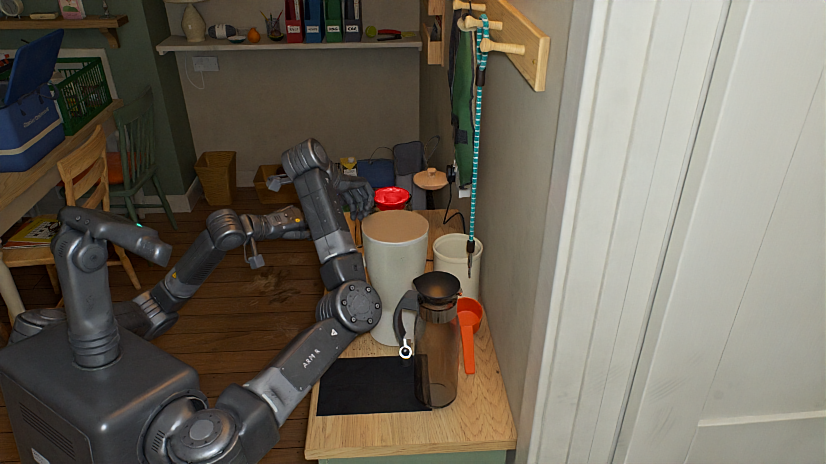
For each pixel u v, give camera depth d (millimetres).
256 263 1233
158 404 834
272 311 2840
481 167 1473
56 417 817
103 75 3160
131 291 2984
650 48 630
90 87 3006
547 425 942
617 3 615
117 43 3159
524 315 1059
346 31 3293
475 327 1367
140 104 2907
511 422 1169
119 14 3112
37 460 917
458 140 1324
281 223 1330
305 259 3238
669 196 738
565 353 864
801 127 660
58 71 3235
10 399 898
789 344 852
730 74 622
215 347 2618
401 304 1123
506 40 1058
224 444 795
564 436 958
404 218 1298
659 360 828
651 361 831
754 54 611
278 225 1325
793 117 653
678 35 623
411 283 1284
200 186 3928
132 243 833
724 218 714
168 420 823
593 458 990
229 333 2700
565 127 737
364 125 3871
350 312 1001
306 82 3704
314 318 2793
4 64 3191
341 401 1217
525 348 1059
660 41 626
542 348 881
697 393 871
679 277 754
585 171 714
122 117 2767
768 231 744
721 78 637
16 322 1007
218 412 837
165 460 815
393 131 3904
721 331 810
